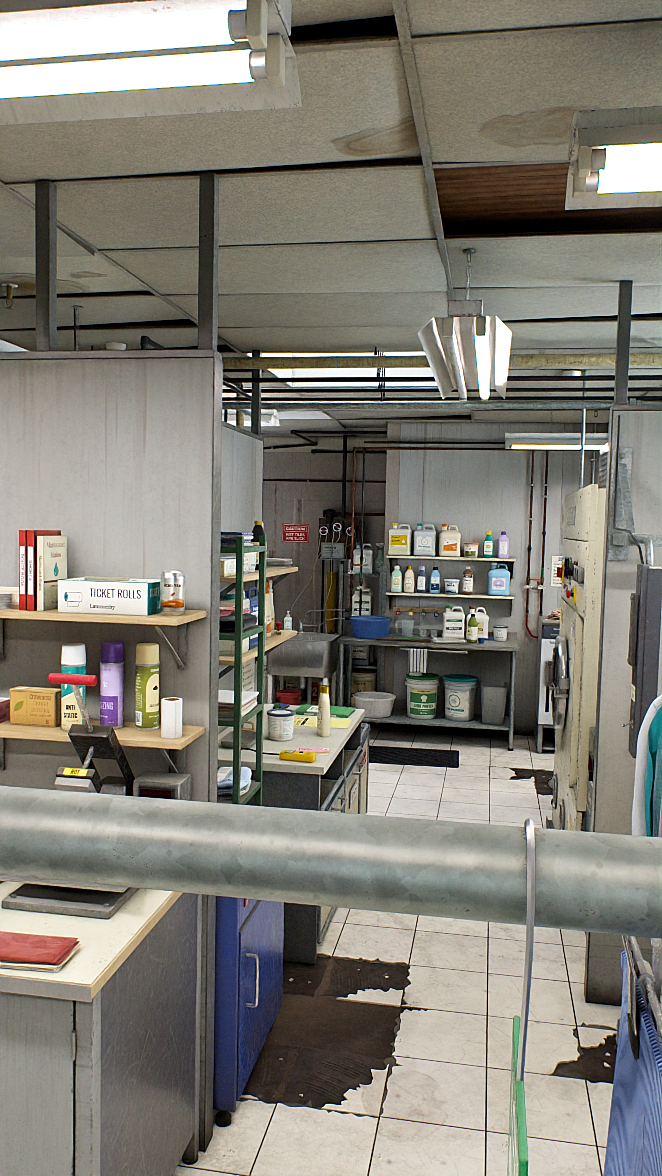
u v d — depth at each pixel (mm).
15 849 330
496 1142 2678
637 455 3314
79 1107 1862
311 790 3694
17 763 2627
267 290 3568
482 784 6446
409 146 2262
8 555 2587
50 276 2527
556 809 5226
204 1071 2591
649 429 3301
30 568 2362
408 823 318
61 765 2603
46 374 2529
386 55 1807
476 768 6875
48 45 1228
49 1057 1867
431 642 7548
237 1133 2692
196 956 2512
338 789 4087
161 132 2112
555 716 4861
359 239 2960
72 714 2408
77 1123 1866
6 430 2562
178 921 2349
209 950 2579
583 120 1594
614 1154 481
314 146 2208
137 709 2452
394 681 8190
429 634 8033
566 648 4821
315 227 2824
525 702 7997
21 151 2272
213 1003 2637
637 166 1580
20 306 3954
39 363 2530
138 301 3864
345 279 3353
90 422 2516
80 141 2182
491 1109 2830
